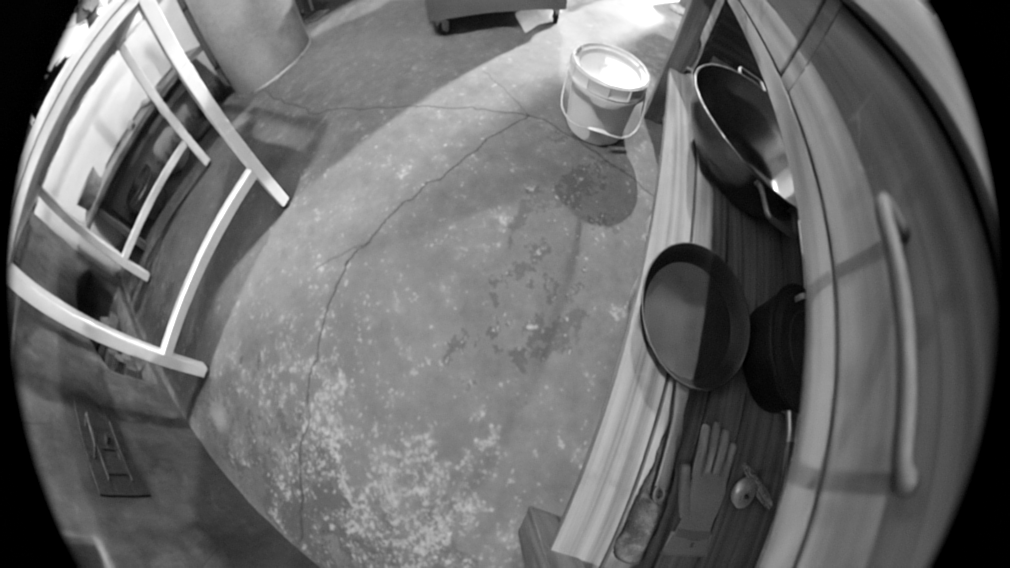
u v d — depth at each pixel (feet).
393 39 3.949
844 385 0.252
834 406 0.269
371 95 3.433
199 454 1.774
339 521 1.907
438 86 3.456
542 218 2.819
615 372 1.641
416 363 2.376
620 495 1.381
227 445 2.000
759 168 2.184
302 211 2.836
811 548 0.176
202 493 1.398
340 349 2.389
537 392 2.324
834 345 0.304
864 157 0.251
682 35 2.224
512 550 1.907
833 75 0.311
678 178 2.062
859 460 0.169
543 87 3.469
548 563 1.117
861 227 0.268
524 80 3.510
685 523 1.259
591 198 2.910
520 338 2.460
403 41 3.908
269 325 2.427
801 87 0.453
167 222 2.859
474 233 2.756
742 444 1.436
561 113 3.307
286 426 2.138
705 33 2.500
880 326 0.200
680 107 2.370
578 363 2.400
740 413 1.503
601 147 3.145
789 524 0.248
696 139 1.985
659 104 3.098
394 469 2.095
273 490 1.925
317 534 1.840
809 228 0.432
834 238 0.343
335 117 3.312
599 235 2.777
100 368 1.004
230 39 2.594
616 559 1.253
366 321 2.475
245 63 3.132
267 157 3.134
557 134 3.184
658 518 1.182
